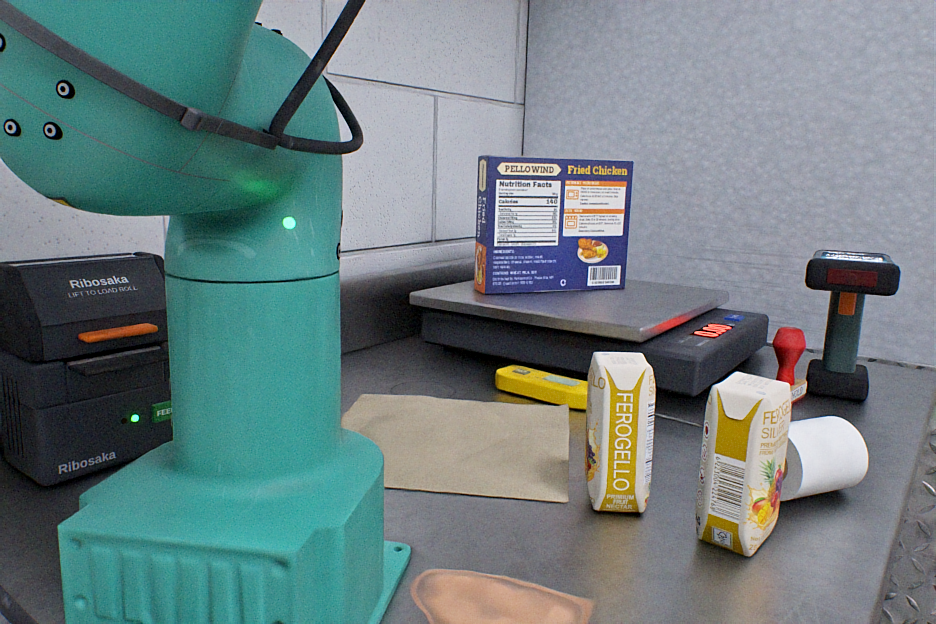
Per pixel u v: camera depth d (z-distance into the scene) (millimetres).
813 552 447
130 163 222
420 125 967
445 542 446
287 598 291
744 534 434
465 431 628
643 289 956
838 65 911
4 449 535
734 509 434
